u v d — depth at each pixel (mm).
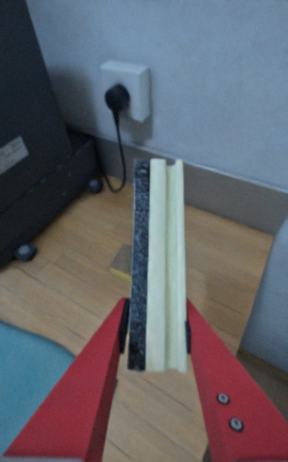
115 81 450
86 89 542
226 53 365
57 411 66
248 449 55
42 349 410
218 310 443
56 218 602
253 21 326
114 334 102
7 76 376
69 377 78
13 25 357
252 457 54
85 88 541
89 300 466
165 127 507
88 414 65
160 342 111
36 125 451
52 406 68
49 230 579
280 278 649
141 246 127
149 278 121
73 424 62
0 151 409
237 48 355
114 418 352
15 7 350
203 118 453
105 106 548
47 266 517
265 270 657
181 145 518
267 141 423
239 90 391
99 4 408
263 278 684
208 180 528
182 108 460
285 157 426
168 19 373
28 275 505
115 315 118
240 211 542
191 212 595
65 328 435
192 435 337
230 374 78
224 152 479
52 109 468
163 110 482
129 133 567
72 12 440
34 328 437
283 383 1076
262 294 739
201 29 361
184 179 560
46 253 538
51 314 452
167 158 543
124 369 391
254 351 1054
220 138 463
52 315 450
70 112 617
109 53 458
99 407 69
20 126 424
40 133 464
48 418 64
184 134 496
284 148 417
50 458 52
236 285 472
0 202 446
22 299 473
